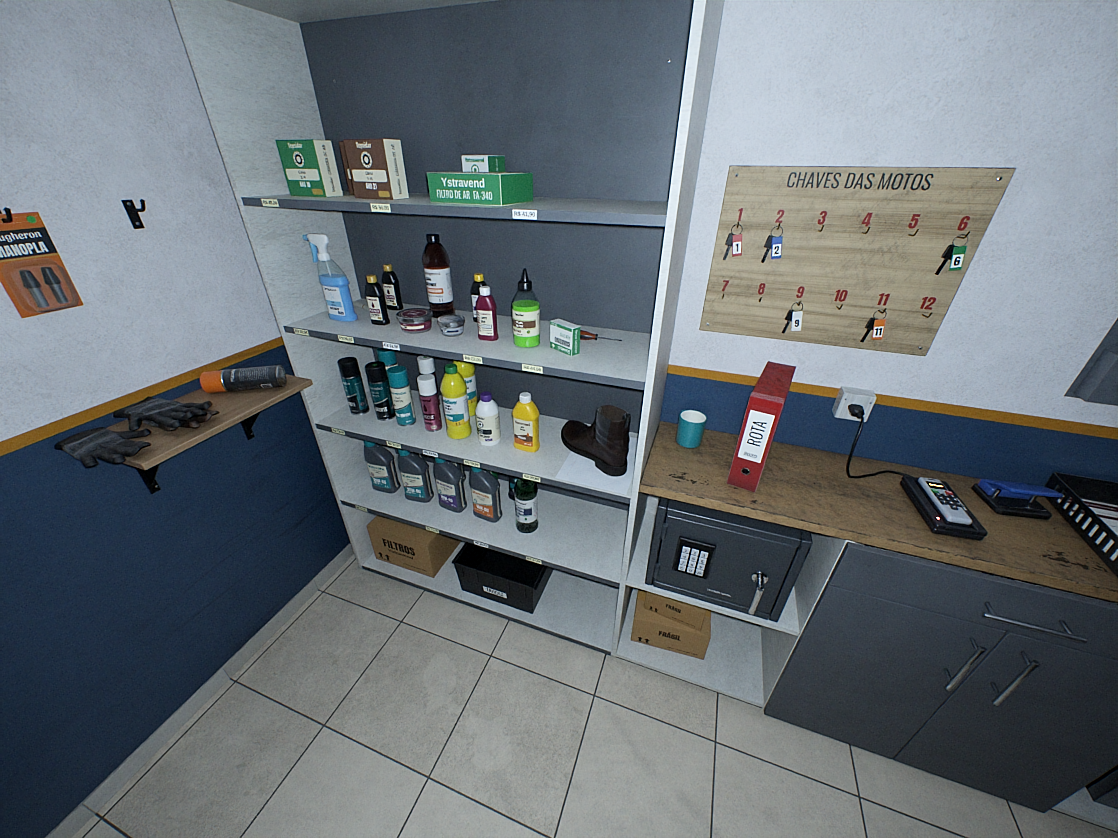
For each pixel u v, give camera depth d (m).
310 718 1.465
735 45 0.929
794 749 1.393
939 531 0.985
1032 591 0.907
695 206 1.099
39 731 1.097
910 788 1.308
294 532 1.728
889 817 1.250
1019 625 0.908
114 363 1.101
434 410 1.438
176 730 1.422
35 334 0.963
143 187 1.090
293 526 1.718
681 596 1.310
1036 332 0.986
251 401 1.232
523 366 1.099
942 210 0.930
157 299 1.161
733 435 1.353
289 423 1.613
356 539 1.830
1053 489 1.084
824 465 1.221
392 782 1.314
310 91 1.277
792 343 1.175
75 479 1.072
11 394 0.946
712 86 0.974
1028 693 1.028
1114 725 0.991
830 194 0.982
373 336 1.258
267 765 1.349
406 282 1.503
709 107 0.994
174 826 1.224
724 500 1.092
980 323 1.013
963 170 0.889
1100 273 0.904
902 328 1.058
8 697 1.032
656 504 1.593
